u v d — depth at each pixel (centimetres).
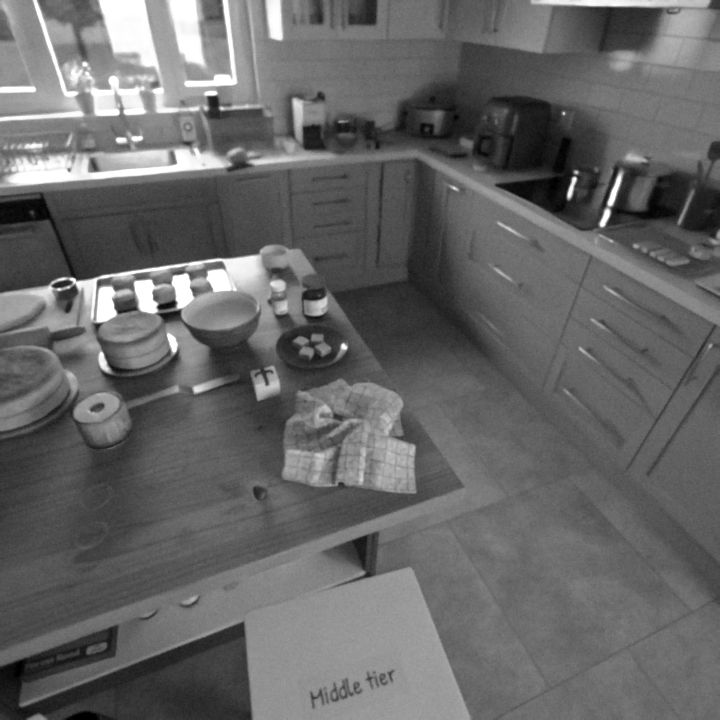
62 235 228.6
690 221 178.0
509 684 136.4
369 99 301.6
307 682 68.0
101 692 132.6
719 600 154.3
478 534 174.7
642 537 175.0
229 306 117.6
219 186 242.7
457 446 209.2
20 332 108.6
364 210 282.4
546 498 188.0
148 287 137.1
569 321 189.7
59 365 95.9
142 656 125.8
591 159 230.6
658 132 196.9
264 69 269.7
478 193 227.2
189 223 248.9
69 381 101.6
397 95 306.8
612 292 162.1
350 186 269.9
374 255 304.5
